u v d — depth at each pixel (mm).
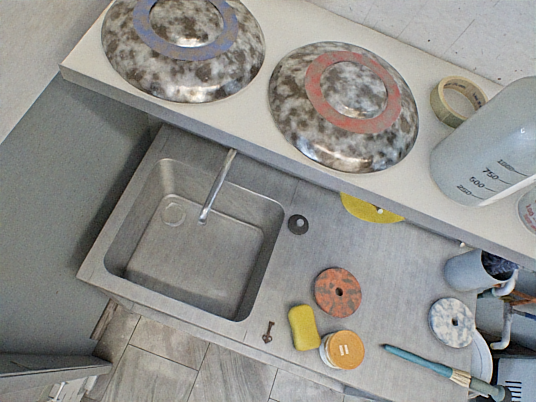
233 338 916
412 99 558
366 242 1084
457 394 966
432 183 533
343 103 501
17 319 831
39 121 629
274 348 925
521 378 1596
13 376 672
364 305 1011
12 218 664
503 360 1730
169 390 1619
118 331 1670
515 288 1312
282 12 609
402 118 528
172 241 1201
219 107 514
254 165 1111
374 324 996
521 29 560
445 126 580
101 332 1598
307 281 1006
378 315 1007
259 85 542
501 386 1005
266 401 1675
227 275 1193
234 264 1211
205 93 501
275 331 941
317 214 1089
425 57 633
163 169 1107
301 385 1728
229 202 1181
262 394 1683
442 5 569
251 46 534
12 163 604
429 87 607
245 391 1674
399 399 934
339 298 976
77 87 700
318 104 503
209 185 1128
